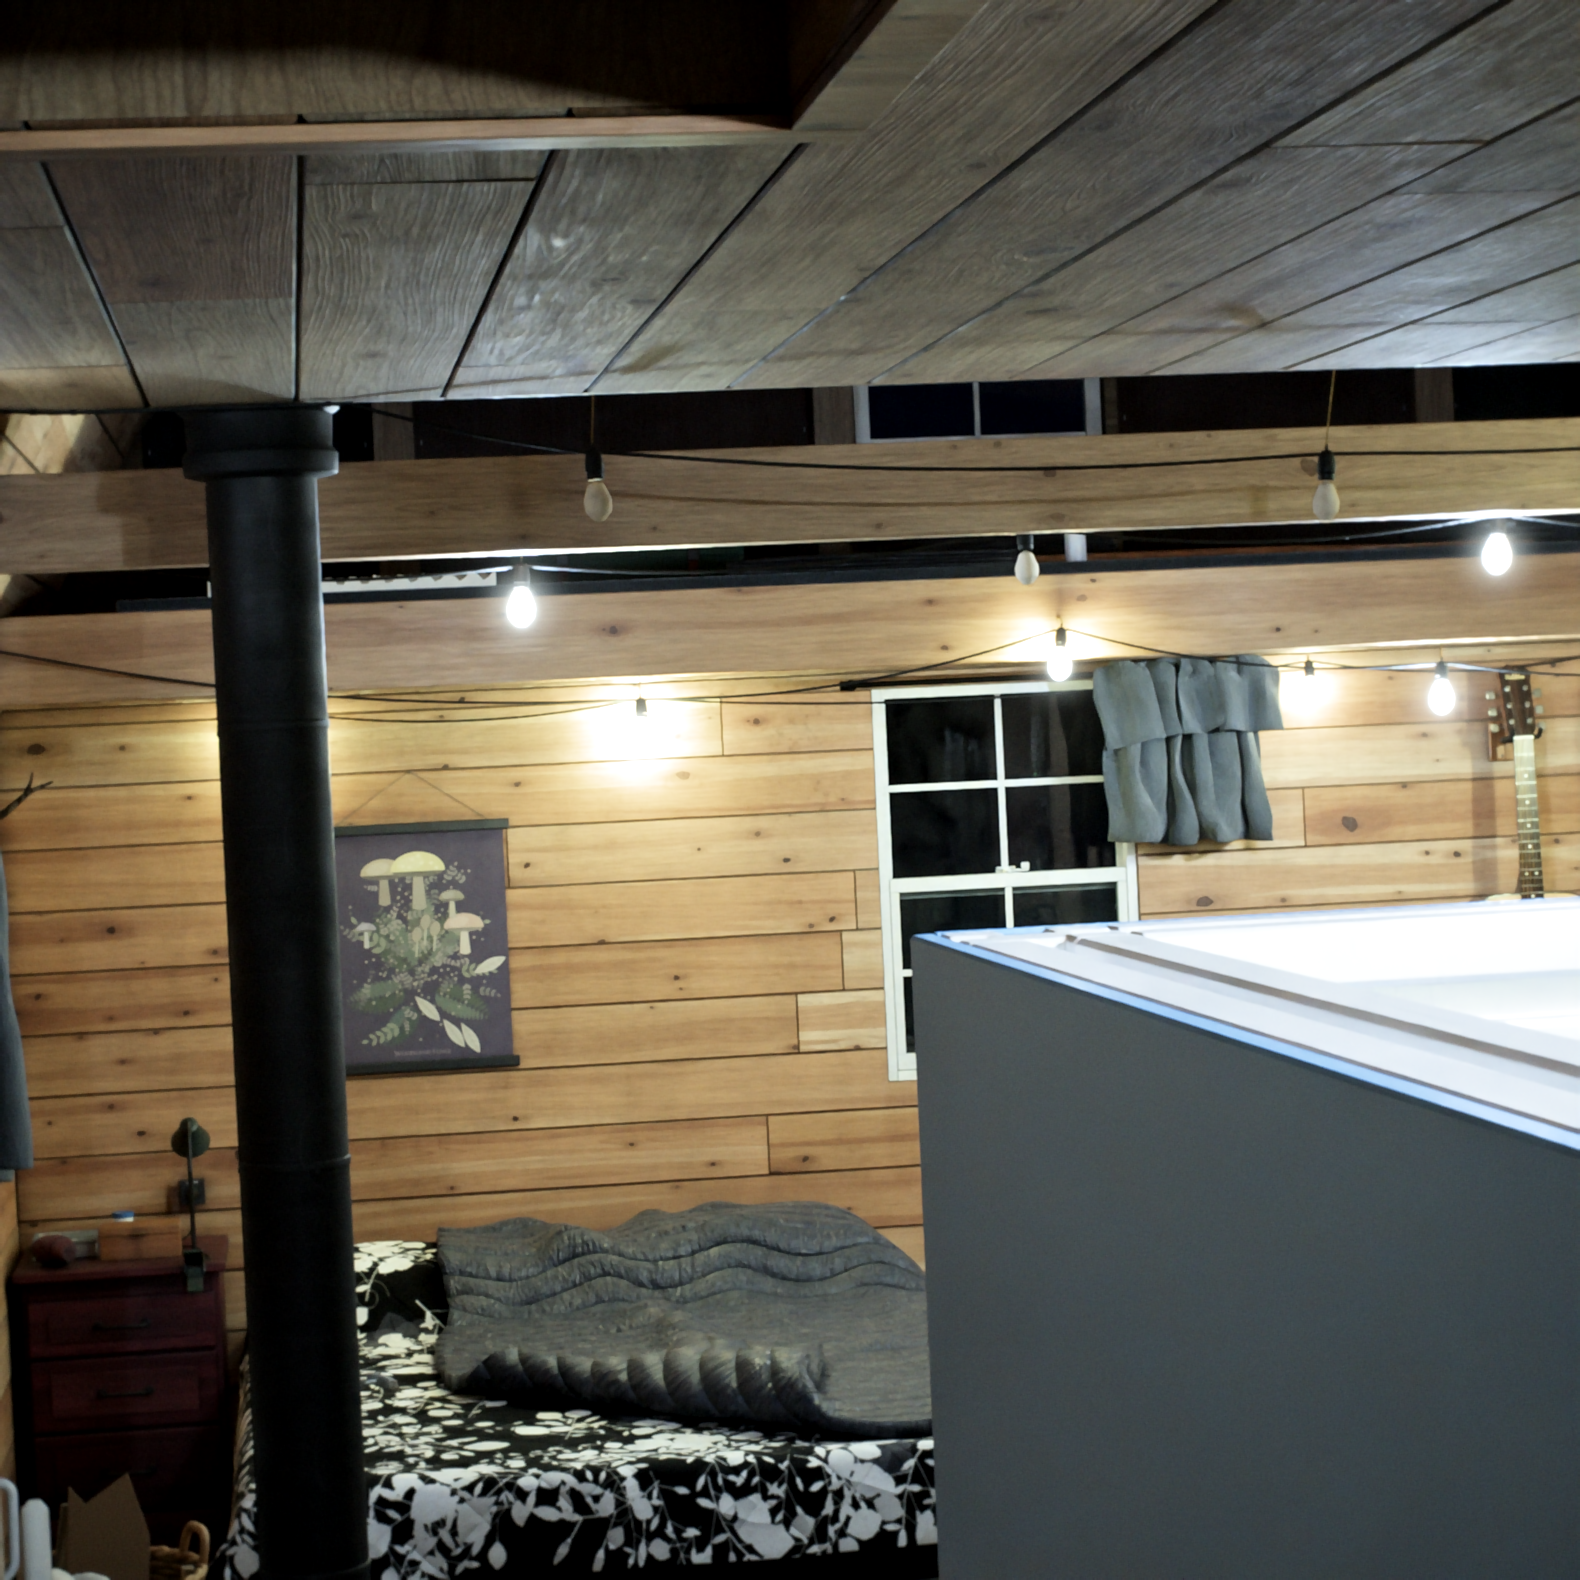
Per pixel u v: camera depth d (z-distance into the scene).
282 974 5.069
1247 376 8.613
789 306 4.087
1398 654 8.679
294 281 3.675
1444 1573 0.479
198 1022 8.314
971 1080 0.798
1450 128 3.000
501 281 3.739
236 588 5.063
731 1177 8.491
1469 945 0.846
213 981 8.317
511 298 3.893
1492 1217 0.453
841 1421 6.414
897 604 7.222
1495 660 8.718
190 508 5.851
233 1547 6.147
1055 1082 0.710
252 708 5.062
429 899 8.371
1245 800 8.516
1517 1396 0.446
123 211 3.122
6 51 2.677
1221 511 6.078
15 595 7.218
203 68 2.696
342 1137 5.124
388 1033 8.363
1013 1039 0.749
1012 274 3.889
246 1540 6.156
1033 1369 0.745
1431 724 8.693
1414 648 8.686
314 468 5.063
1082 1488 0.703
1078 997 0.685
